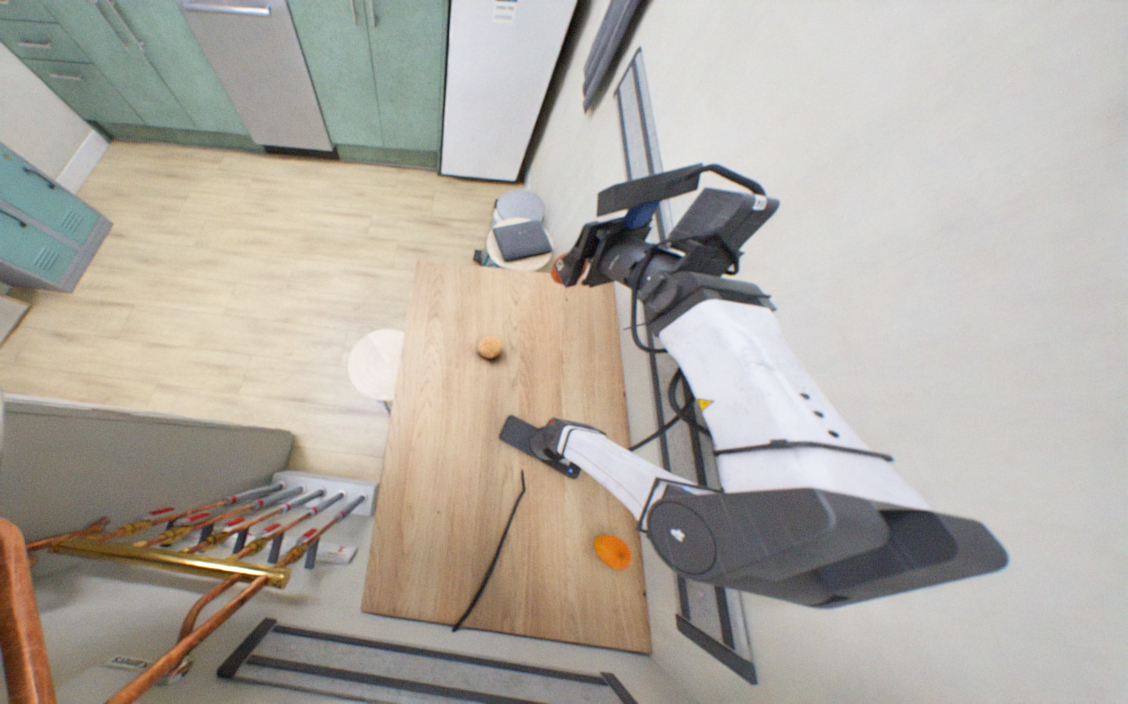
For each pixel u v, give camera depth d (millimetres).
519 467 551
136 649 353
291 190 1759
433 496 535
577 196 987
